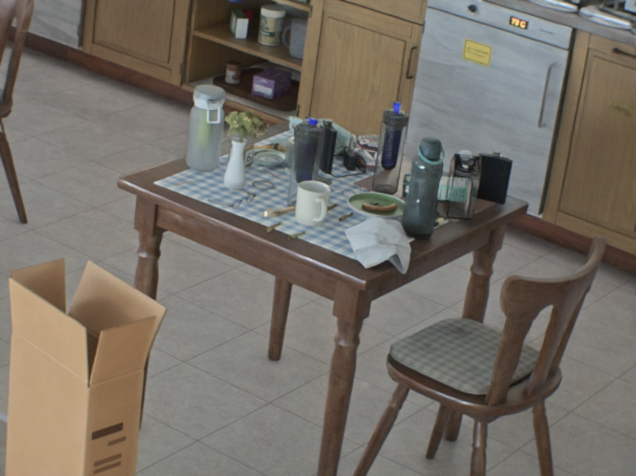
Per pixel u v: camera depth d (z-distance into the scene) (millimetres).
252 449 4591
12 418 2490
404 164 4643
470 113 6211
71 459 2394
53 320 2338
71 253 5629
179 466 4459
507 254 6099
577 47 5894
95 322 2465
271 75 6973
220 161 4494
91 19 7281
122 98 7163
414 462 4635
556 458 4750
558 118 6012
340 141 4736
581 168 6017
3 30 5643
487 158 4421
